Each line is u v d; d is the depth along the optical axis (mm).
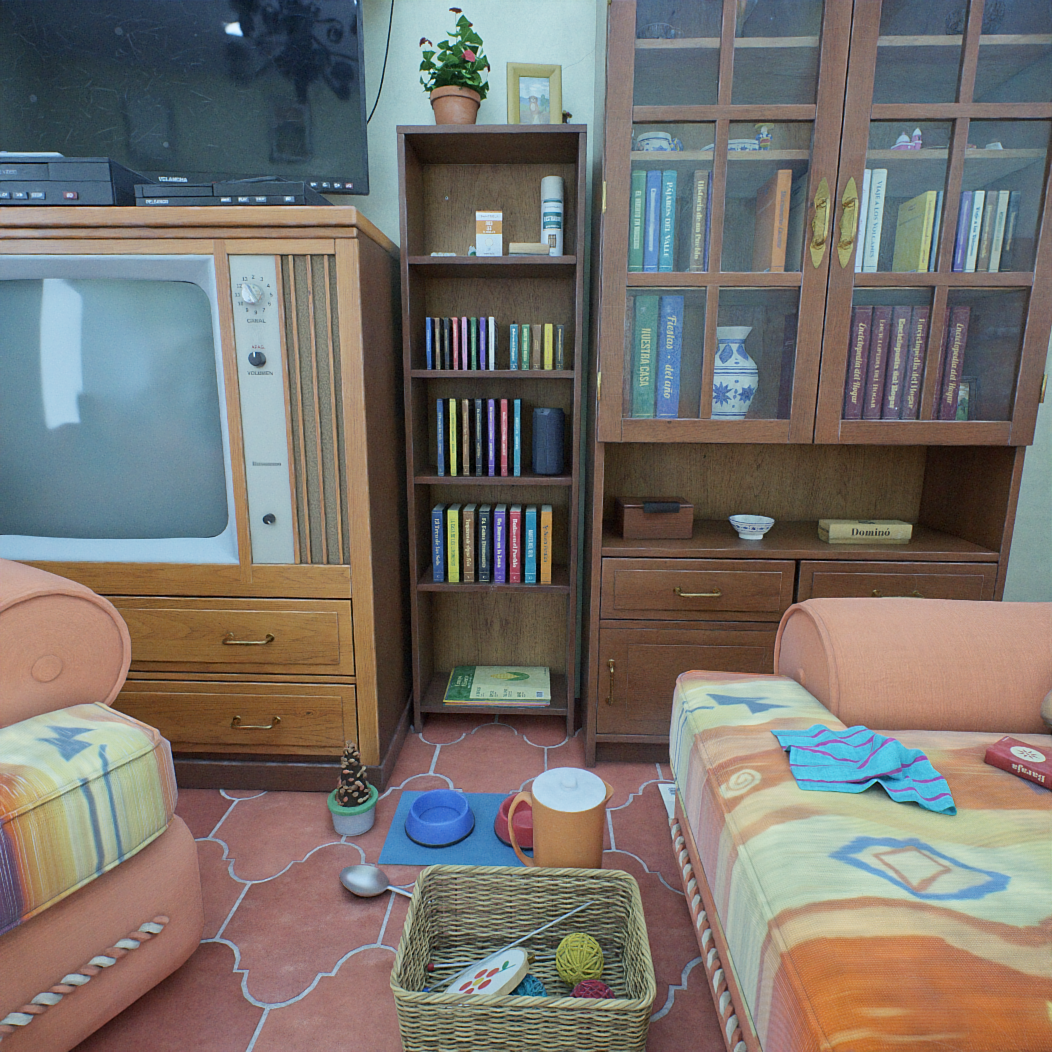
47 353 1404
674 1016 1007
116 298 1389
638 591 1551
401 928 1166
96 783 854
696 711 998
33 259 1335
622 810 1491
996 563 1517
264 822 1443
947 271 1373
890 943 578
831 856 677
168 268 1349
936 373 1415
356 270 1314
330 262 1324
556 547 1920
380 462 1506
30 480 1466
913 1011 522
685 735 994
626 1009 862
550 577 1737
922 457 1809
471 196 1739
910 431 1439
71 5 1447
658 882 1276
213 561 1449
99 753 876
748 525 1604
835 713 975
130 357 1402
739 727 931
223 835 1401
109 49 1470
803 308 1396
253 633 1471
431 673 1967
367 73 1697
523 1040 890
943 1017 518
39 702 971
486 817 1458
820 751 842
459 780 1599
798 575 1541
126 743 907
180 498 1470
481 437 1672
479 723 1866
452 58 1511
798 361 1418
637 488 1853
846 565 1526
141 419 1425
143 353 1402
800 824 725
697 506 1858
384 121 1718
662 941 1141
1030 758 819
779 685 1064
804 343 1410
